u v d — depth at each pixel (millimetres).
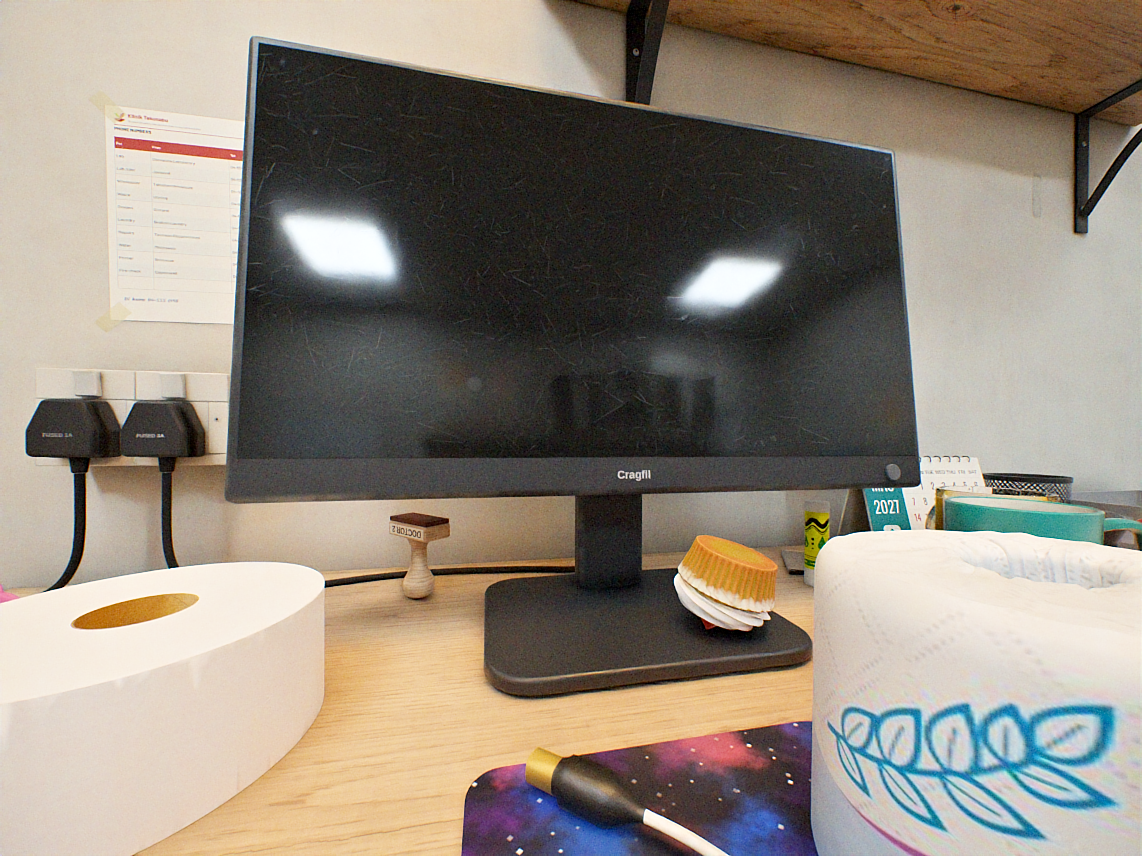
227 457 257
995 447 634
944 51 554
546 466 296
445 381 286
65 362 398
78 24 399
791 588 397
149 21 411
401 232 288
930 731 97
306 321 271
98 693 135
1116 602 90
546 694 231
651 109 337
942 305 612
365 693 231
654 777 172
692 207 337
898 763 104
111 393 368
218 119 422
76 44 399
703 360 328
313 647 207
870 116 584
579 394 305
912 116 599
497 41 479
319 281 275
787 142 362
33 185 393
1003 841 87
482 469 287
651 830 149
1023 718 84
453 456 283
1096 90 615
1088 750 78
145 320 410
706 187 341
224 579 235
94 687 135
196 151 418
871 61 570
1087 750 78
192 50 418
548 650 255
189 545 420
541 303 305
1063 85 607
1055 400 659
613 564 363
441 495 281
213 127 421
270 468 261
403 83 297
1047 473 656
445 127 301
